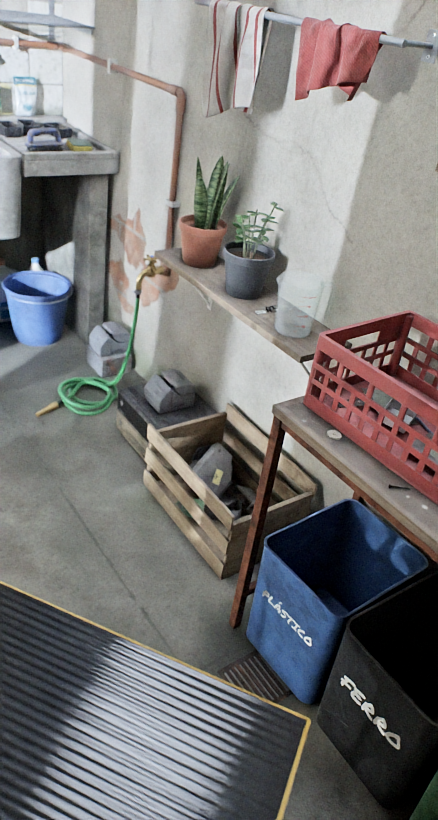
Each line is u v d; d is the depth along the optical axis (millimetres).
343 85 1422
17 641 941
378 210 1543
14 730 833
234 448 2257
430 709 1636
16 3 2515
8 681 887
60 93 2785
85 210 2628
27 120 2656
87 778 795
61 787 784
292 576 1494
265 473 1467
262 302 1856
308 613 1481
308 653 1524
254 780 819
